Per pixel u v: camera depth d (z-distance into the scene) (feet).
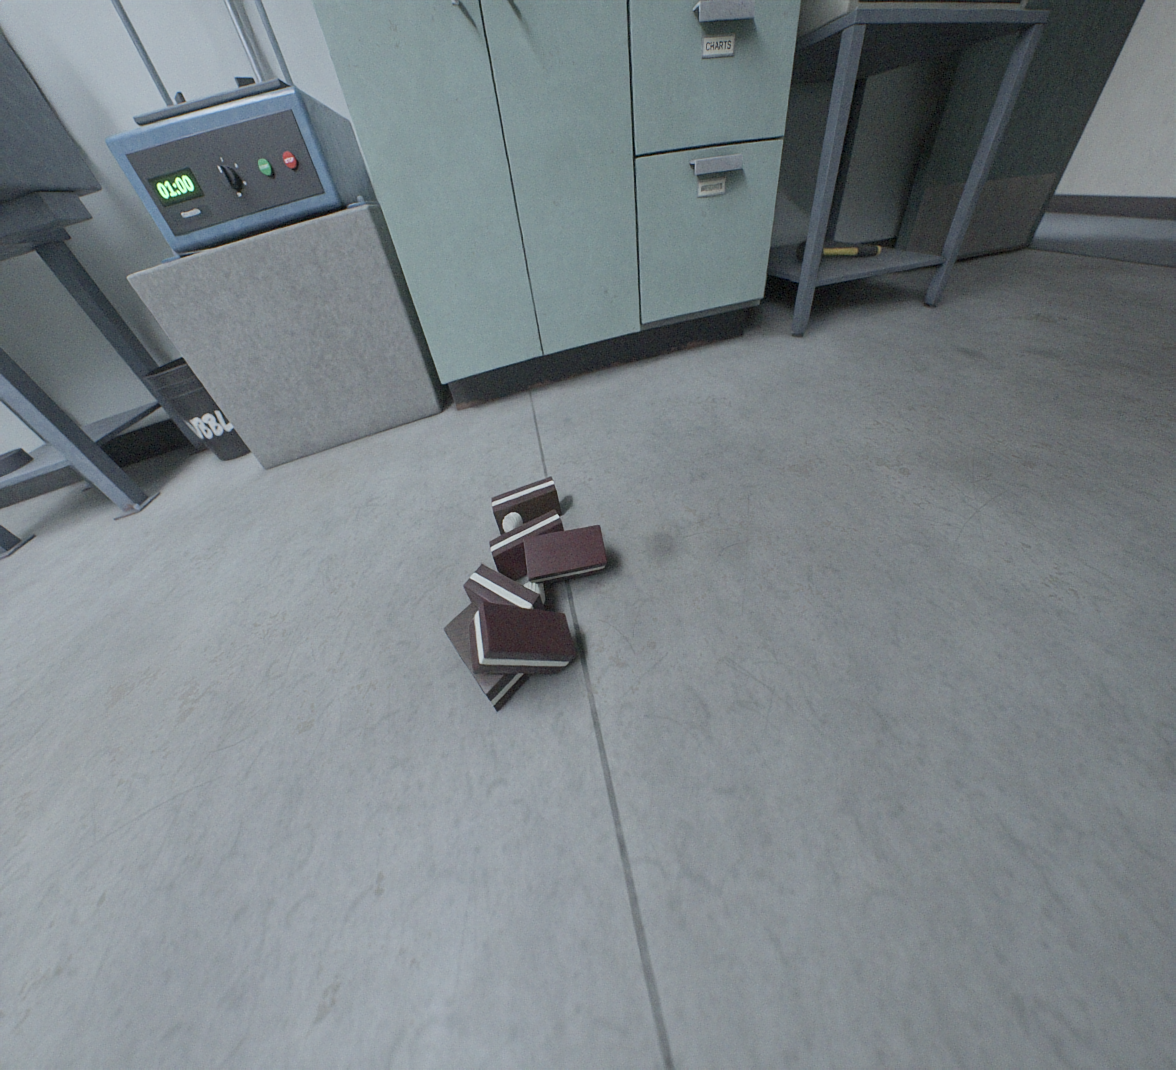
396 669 1.531
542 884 0.978
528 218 2.465
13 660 1.909
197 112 2.033
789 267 3.784
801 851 0.944
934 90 4.175
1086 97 4.123
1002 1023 0.680
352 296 2.676
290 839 1.118
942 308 3.719
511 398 3.392
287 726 1.403
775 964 0.806
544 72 2.048
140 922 0.992
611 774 1.153
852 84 2.417
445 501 2.364
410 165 2.124
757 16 2.127
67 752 1.433
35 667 1.840
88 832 1.189
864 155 4.437
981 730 1.058
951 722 1.089
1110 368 2.446
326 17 1.684
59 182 2.253
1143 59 5.852
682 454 2.348
